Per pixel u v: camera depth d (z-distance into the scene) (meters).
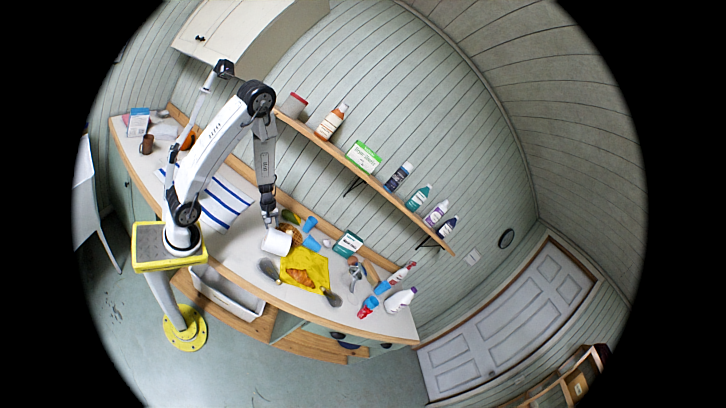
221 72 0.296
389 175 1.020
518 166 1.021
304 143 0.896
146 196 0.281
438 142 0.939
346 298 0.799
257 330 0.883
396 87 0.779
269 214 0.541
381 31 0.590
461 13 0.312
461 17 0.340
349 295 0.832
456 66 0.695
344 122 0.862
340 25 0.556
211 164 0.246
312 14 0.430
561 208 0.789
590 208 0.374
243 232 0.647
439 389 1.119
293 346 0.971
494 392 0.571
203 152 0.220
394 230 1.199
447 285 1.585
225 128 0.224
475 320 1.489
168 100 0.495
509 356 0.806
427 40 0.611
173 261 0.234
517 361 0.680
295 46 0.602
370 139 0.915
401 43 0.639
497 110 0.815
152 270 0.169
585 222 0.472
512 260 1.446
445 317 1.801
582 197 0.444
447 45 0.614
